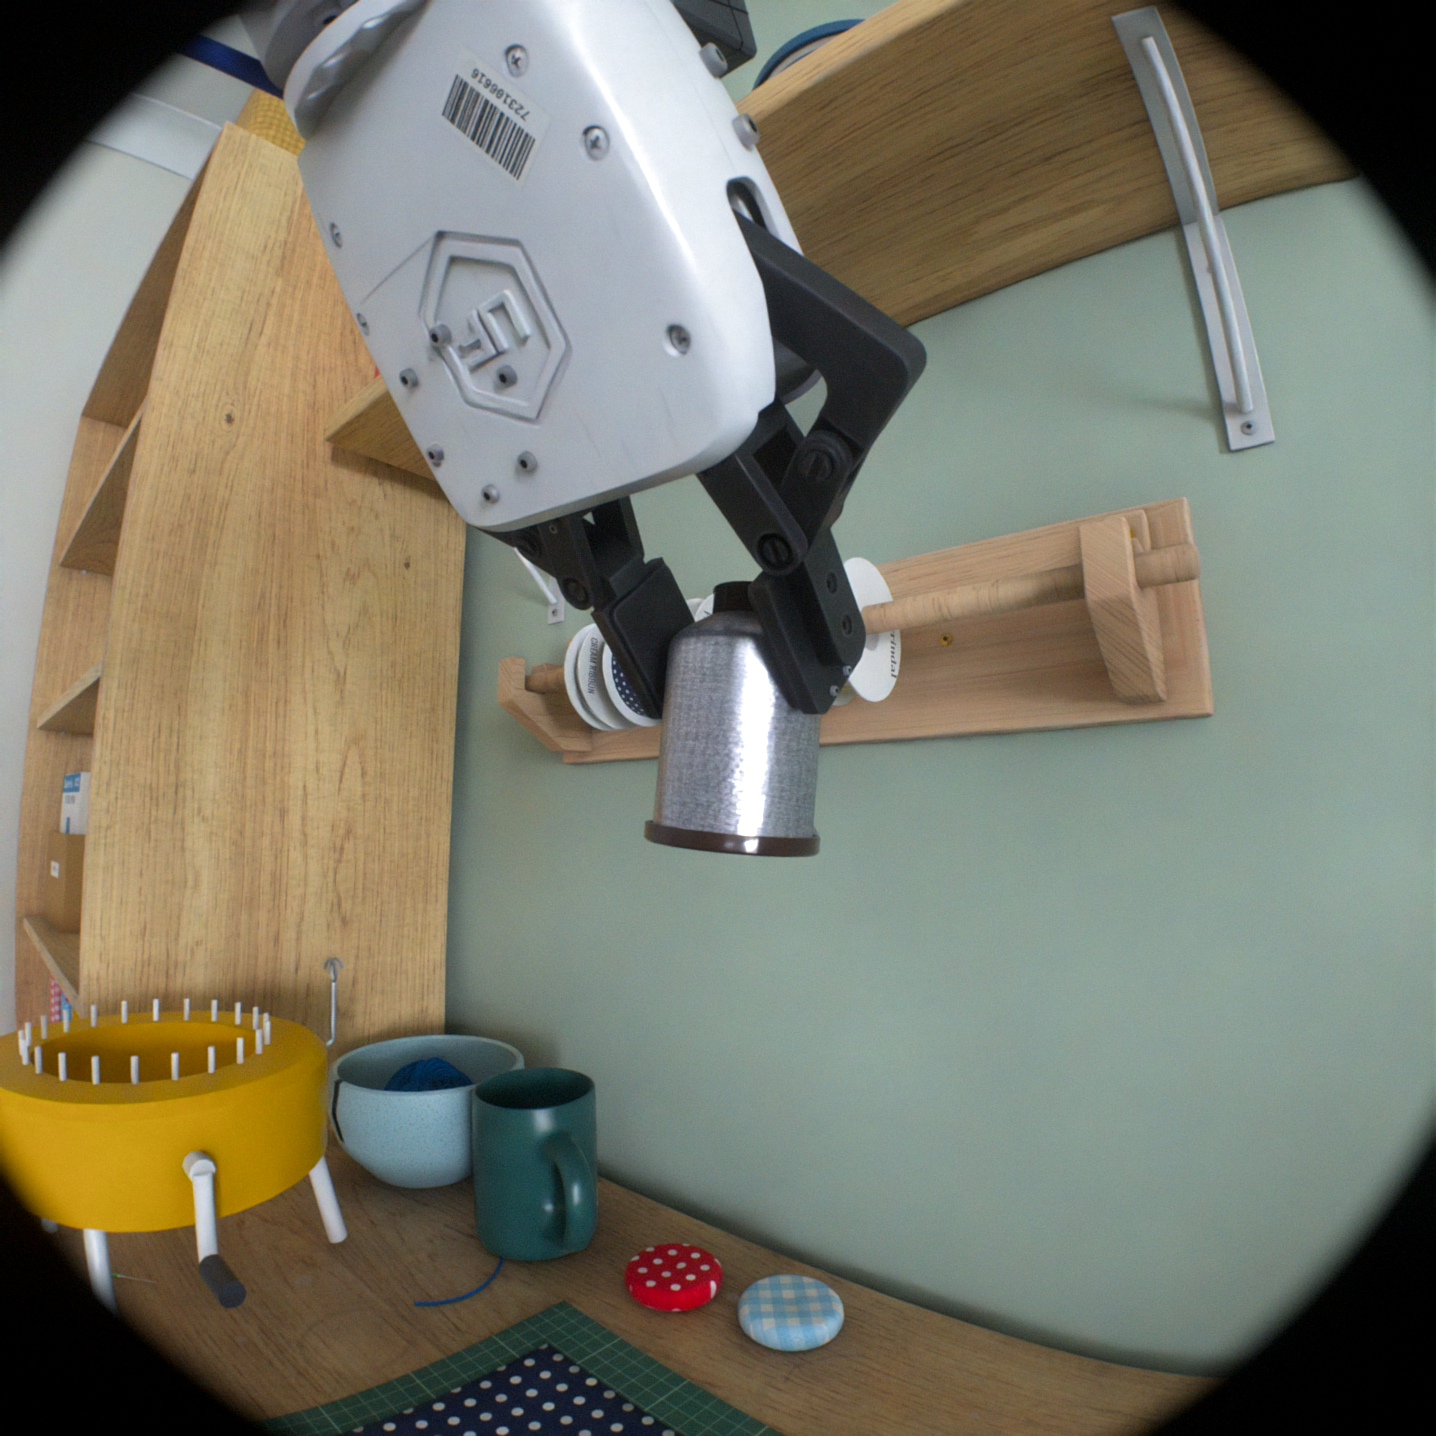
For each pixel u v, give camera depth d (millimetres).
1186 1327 315
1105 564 302
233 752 595
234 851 587
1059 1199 369
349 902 660
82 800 898
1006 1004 403
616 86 110
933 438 472
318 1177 428
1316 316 333
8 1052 327
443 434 174
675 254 121
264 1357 313
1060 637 391
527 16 105
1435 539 294
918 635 445
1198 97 292
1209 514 363
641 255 122
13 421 1006
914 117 327
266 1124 336
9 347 993
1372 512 313
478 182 126
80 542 952
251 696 610
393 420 608
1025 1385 310
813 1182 465
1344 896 307
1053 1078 381
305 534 658
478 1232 448
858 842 475
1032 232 398
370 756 690
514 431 160
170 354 571
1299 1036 311
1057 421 420
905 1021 440
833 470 150
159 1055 419
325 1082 402
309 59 113
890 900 456
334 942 645
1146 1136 347
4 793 978
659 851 586
